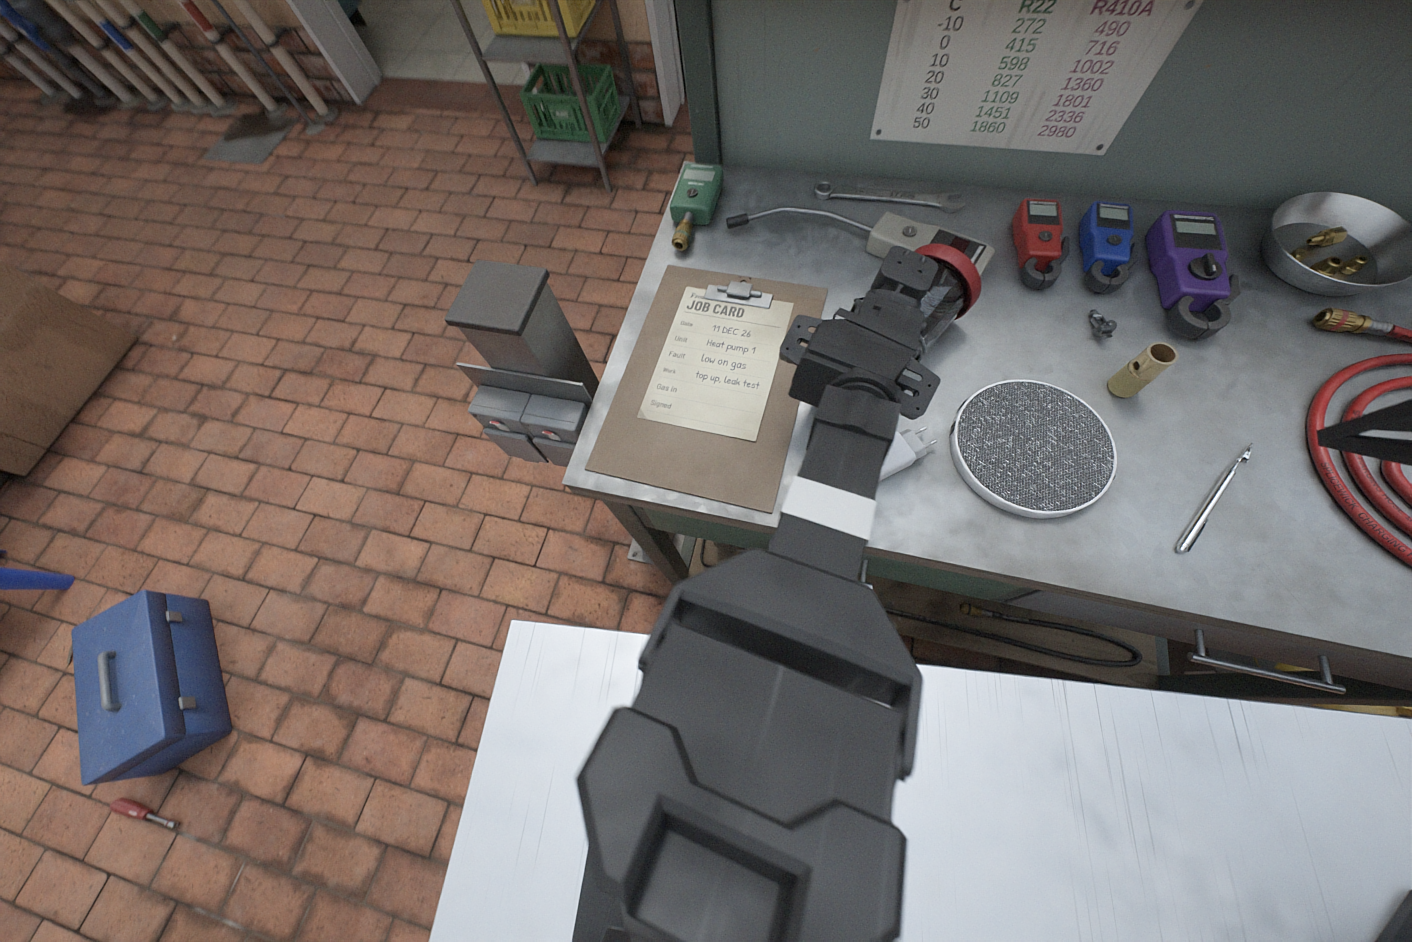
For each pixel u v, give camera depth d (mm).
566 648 559
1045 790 471
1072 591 513
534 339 564
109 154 2471
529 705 539
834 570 222
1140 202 687
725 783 156
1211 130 615
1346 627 467
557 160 1973
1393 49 517
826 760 164
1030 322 627
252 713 1361
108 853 1257
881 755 166
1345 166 616
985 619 1109
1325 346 580
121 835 1271
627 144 2162
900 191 724
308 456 1673
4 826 1303
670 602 204
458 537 1512
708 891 147
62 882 1241
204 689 1340
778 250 709
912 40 603
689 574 1205
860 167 760
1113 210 646
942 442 574
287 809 1264
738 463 582
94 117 2617
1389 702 664
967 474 543
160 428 1774
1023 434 555
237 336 1915
